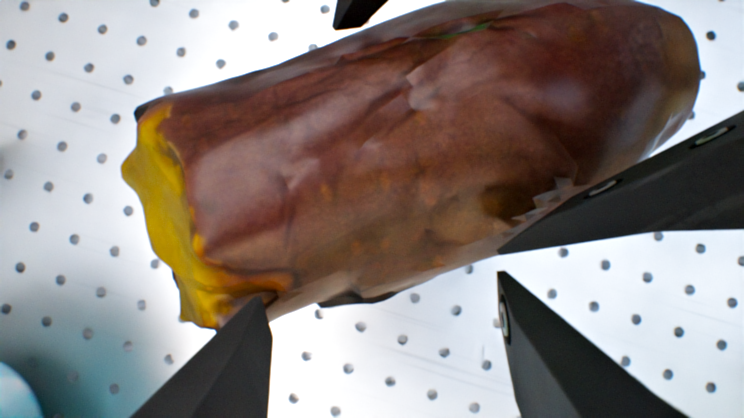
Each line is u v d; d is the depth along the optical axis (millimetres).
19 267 361
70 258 357
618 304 351
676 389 347
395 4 367
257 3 368
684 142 122
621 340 350
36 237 358
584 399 71
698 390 347
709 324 350
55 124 363
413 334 351
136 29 368
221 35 367
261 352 104
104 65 366
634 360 349
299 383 349
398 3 367
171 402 81
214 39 367
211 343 94
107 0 369
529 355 85
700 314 350
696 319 350
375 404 348
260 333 104
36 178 361
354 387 349
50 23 369
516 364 94
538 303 93
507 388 348
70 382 351
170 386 85
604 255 354
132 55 366
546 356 80
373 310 352
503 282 100
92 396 350
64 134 363
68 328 353
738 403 346
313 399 349
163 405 81
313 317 352
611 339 350
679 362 348
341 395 349
